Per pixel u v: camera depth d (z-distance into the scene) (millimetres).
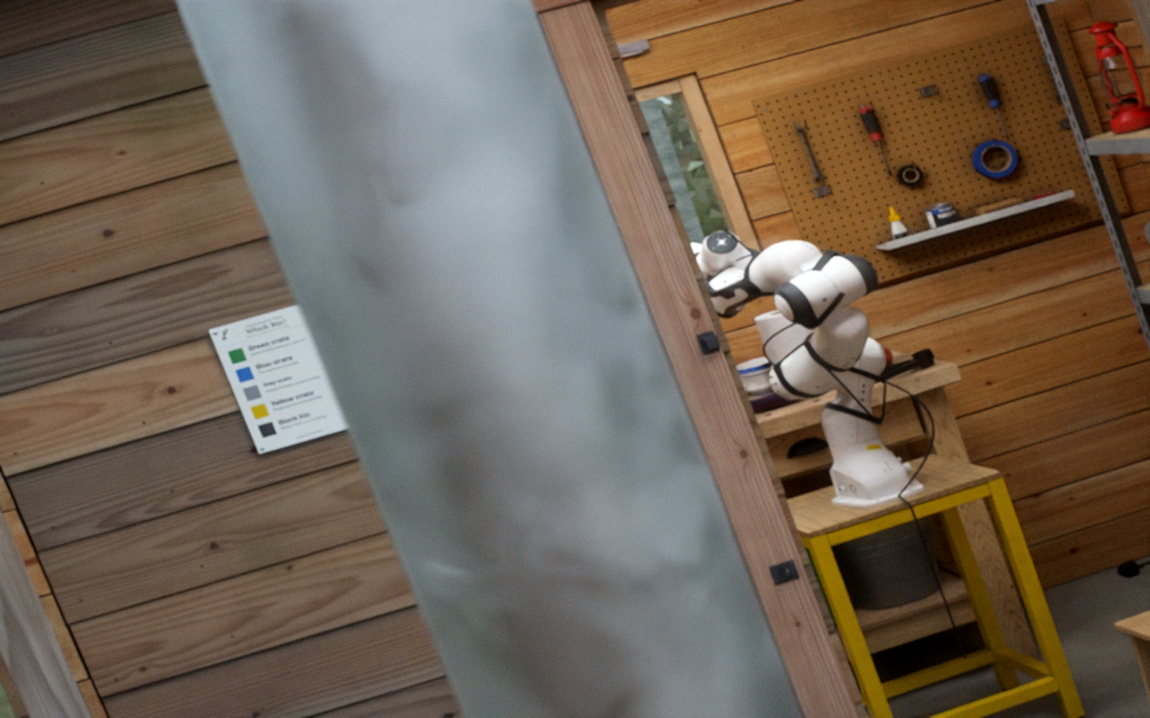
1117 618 5832
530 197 822
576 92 3257
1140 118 5313
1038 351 6208
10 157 3154
